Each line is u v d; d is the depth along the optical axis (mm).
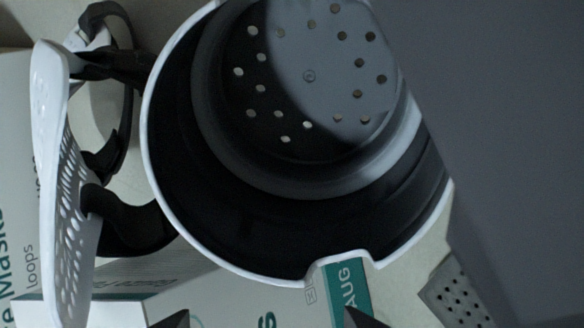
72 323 290
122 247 375
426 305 358
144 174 473
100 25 422
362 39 346
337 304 376
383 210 318
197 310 322
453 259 345
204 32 328
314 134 359
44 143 256
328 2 342
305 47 348
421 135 328
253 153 355
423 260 369
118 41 463
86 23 425
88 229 353
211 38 329
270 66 351
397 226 300
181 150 314
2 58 493
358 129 358
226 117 355
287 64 350
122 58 348
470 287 343
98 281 359
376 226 311
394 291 382
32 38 511
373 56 348
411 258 373
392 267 380
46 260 260
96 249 351
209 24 327
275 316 349
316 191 347
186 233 288
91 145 497
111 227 389
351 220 325
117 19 459
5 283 508
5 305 509
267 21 345
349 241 311
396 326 386
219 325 328
